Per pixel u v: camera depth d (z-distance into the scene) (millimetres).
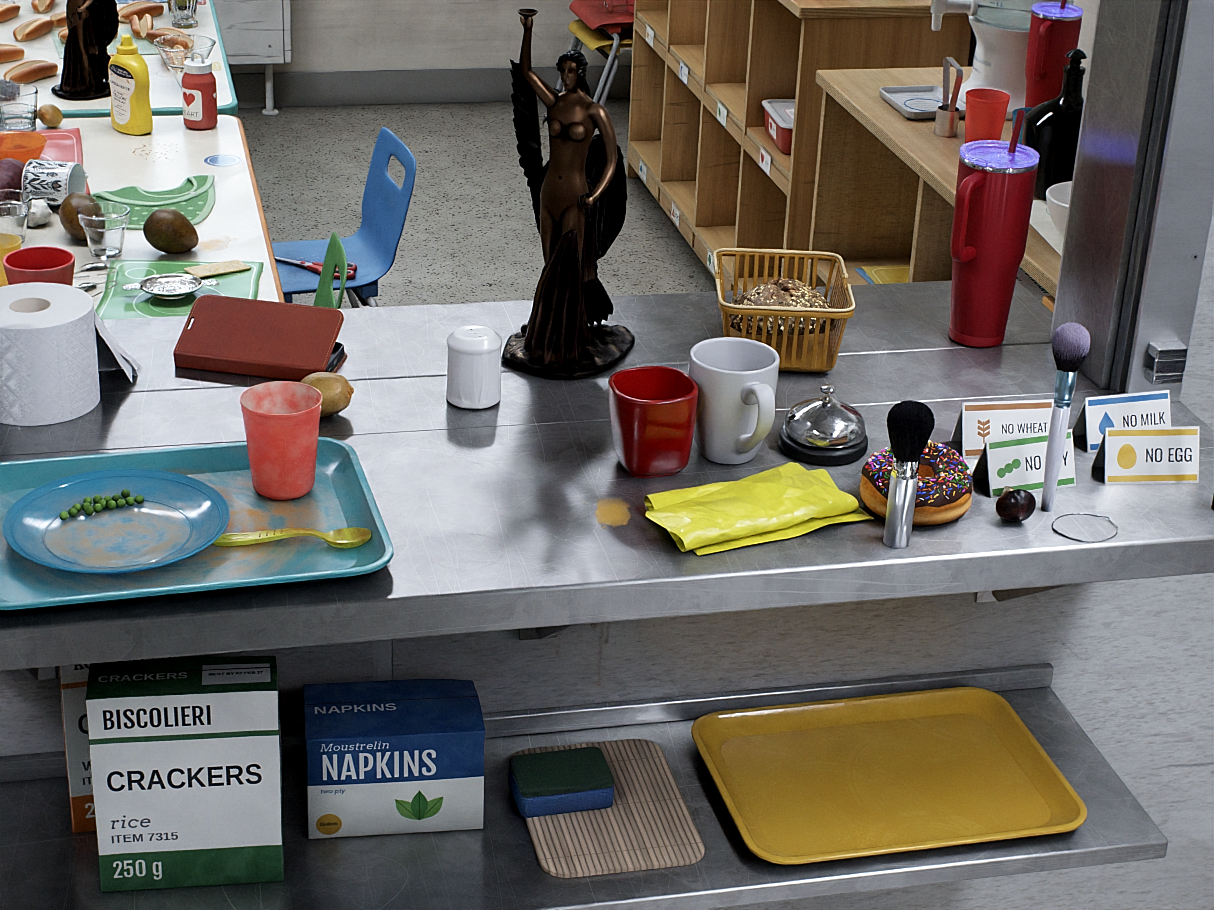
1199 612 2343
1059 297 2263
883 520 1896
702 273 4995
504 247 5098
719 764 2148
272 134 5827
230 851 1937
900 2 4146
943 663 2295
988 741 2214
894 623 2256
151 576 1743
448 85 6144
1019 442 1951
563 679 2193
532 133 2145
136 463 1910
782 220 4651
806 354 2224
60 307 2006
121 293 3403
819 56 4141
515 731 2191
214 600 1720
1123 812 2115
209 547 1791
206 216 3749
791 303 2183
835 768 2157
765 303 2188
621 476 1954
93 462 1901
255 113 5996
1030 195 2197
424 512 1874
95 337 2031
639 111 5535
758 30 4445
